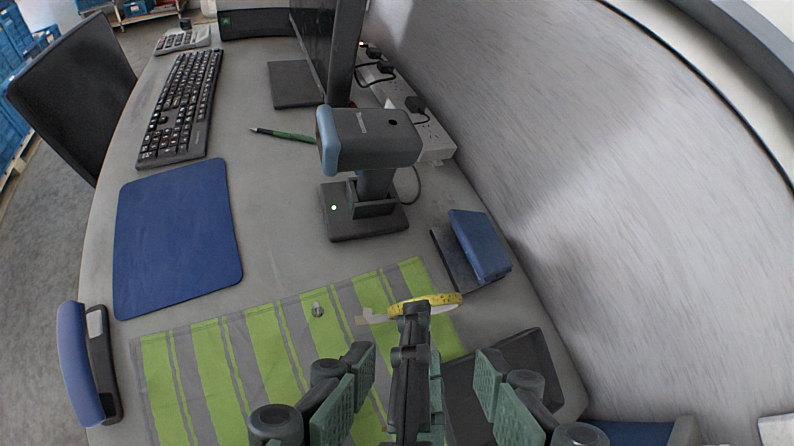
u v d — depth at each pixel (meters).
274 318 0.265
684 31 0.120
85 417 0.106
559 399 0.274
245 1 0.488
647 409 0.218
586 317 0.314
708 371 0.151
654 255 0.216
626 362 0.255
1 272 0.427
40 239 0.607
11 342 0.351
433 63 0.487
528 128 0.342
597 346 0.299
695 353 0.168
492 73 0.368
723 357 0.137
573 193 0.304
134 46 1.539
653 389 0.214
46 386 0.377
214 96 0.424
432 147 0.453
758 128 0.090
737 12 0.055
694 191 0.165
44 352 0.431
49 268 0.584
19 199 0.604
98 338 0.169
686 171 0.169
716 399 0.135
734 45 0.080
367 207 0.324
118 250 0.229
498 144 0.404
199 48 0.511
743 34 0.061
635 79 0.190
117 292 0.206
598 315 0.295
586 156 0.274
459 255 0.370
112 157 0.288
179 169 0.317
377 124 0.233
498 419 0.074
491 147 0.419
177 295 0.235
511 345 0.322
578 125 0.272
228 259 0.279
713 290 0.154
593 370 0.306
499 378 0.087
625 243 0.249
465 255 0.374
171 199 0.290
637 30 0.166
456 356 0.299
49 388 0.381
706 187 0.153
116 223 0.243
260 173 0.362
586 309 0.313
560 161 0.310
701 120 0.142
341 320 0.287
